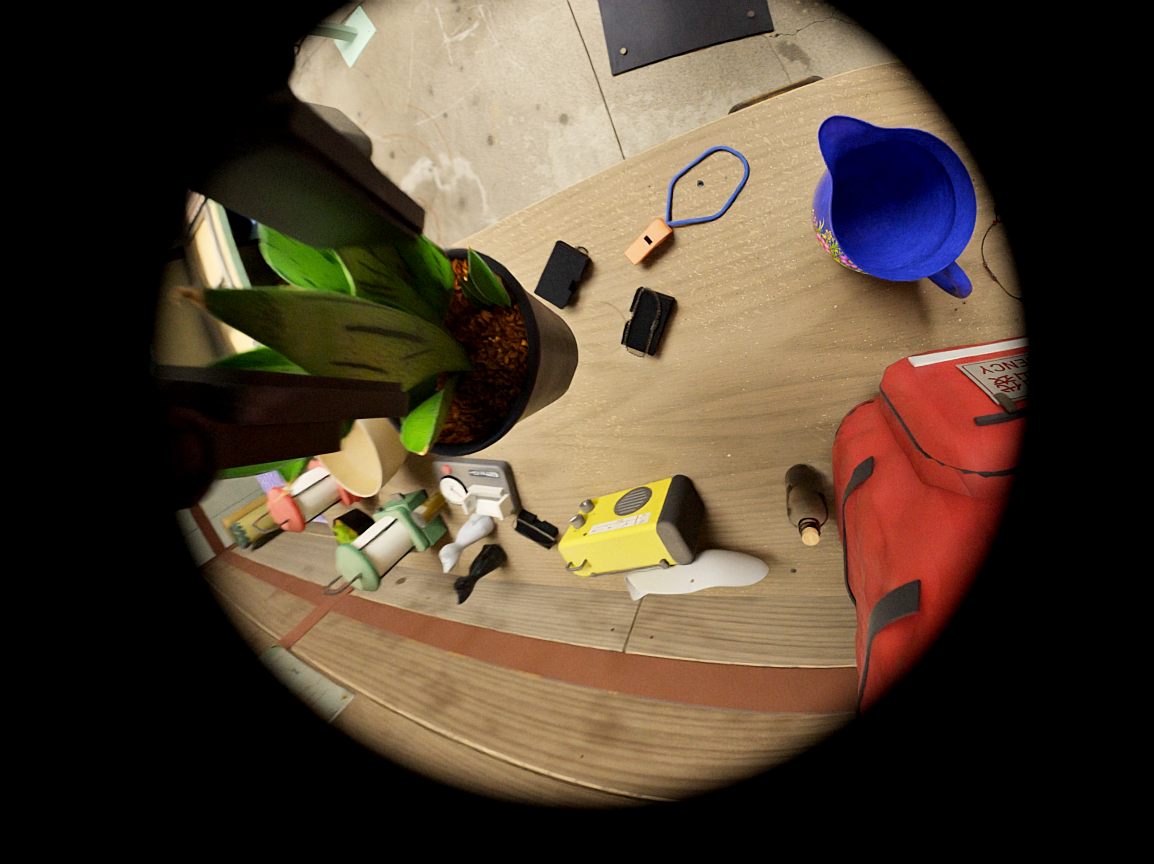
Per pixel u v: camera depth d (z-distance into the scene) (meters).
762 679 0.396
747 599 0.512
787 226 0.342
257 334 0.064
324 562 1.019
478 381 0.160
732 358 0.405
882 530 0.216
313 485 0.675
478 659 0.556
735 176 0.344
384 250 0.124
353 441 0.646
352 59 1.320
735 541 0.483
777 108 0.310
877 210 0.305
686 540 0.404
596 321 0.451
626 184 0.384
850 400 0.372
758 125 0.321
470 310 0.159
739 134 0.330
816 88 0.292
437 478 0.679
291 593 0.892
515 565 0.682
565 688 0.471
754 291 0.373
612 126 1.089
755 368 0.399
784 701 0.361
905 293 0.320
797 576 0.466
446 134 1.295
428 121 1.303
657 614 0.543
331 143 0.053
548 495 0.584
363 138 1.383
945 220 0.241
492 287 0.144
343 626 0.720
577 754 0.380
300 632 0.722
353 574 0.576
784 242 0.348
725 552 0.430
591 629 0.556
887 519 0.217
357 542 0.611
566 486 0.563
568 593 0.644
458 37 1.150
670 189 0.366
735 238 0.363
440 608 0.703
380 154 1.432
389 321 0.095
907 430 0.236
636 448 0.492
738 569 0.392
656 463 0.488
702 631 0.490
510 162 1.245
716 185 0.353
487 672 0.530
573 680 0.477
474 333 0.161
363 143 1.383
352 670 0.592
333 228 0.075
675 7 0.897
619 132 1.087
